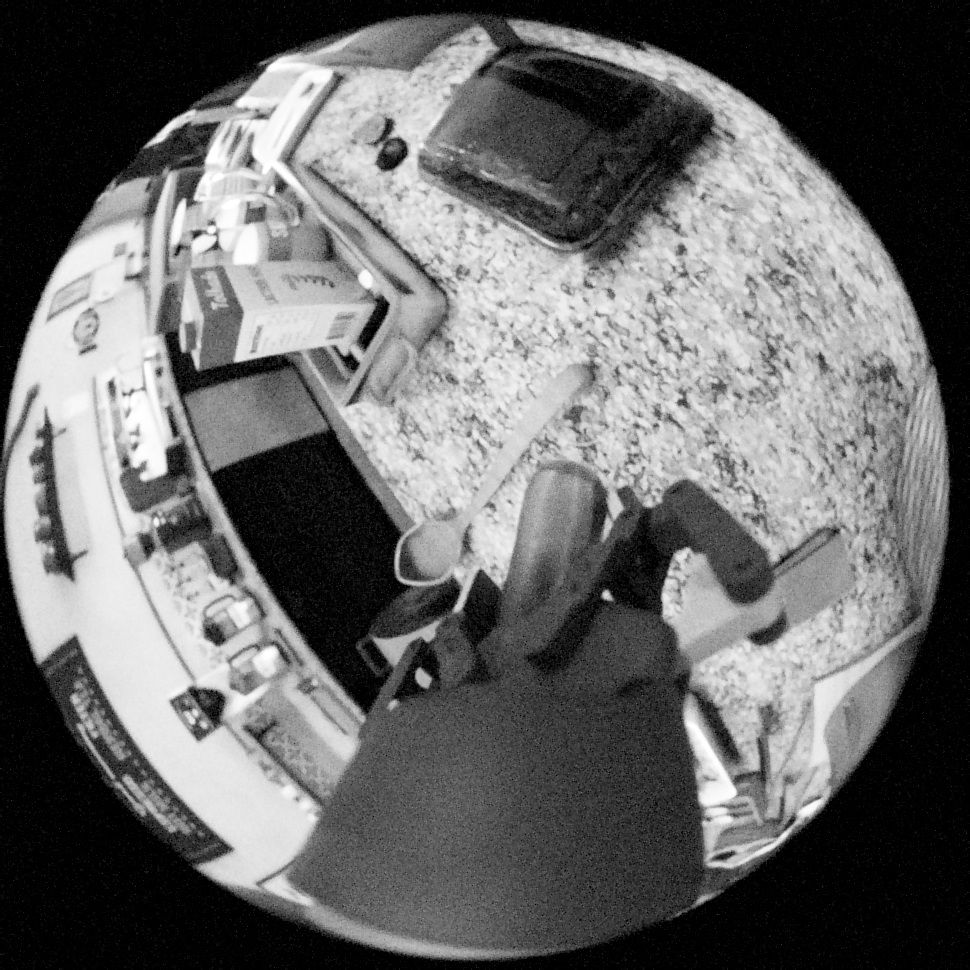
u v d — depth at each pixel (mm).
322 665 1329
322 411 2111
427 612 1236
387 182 304
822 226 104
